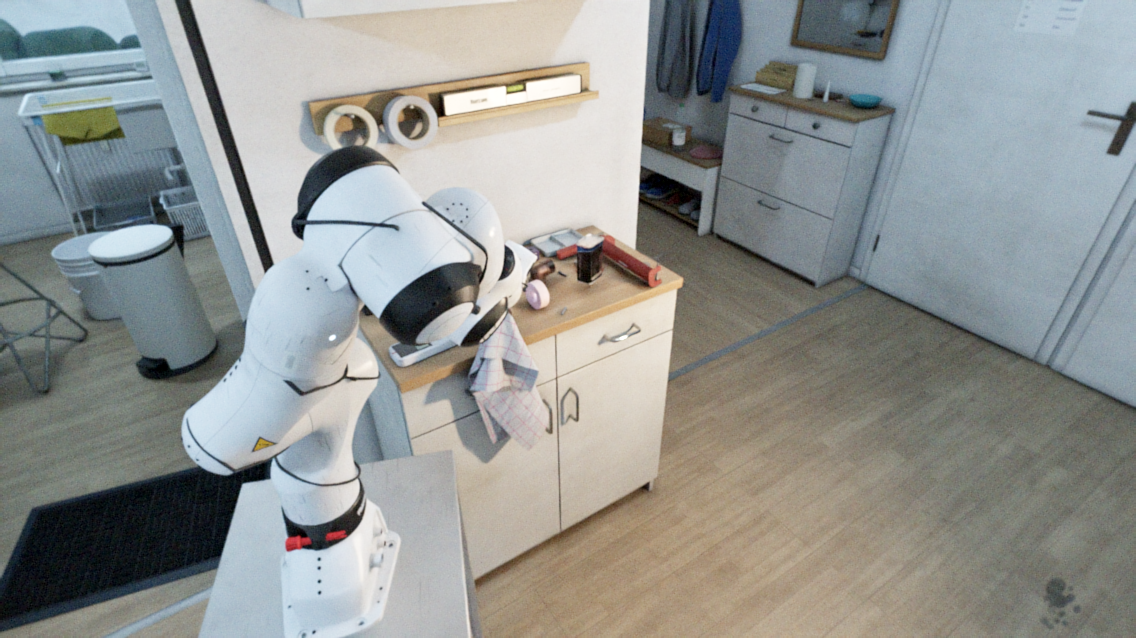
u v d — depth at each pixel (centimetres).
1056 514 202.5
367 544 91.7
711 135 395.0
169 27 111.9
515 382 138.1
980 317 284.6
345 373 72.4
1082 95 227.8
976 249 276.7
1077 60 225.8
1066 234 245.8
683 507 207.0
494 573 187.0
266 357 61.0
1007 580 182.6
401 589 93.7
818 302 316.1
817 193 307.2
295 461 84.1
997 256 270.1
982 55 250.9
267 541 101.4
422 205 60.3
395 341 139.7
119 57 383.2
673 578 184.7
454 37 141.3
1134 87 215.0
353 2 100.3
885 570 186.0
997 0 240.7
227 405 70.5
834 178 296.4
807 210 315.7
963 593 179.3
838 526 199.7
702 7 368.5
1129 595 178.1
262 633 88.2
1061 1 224.3
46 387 263.0
